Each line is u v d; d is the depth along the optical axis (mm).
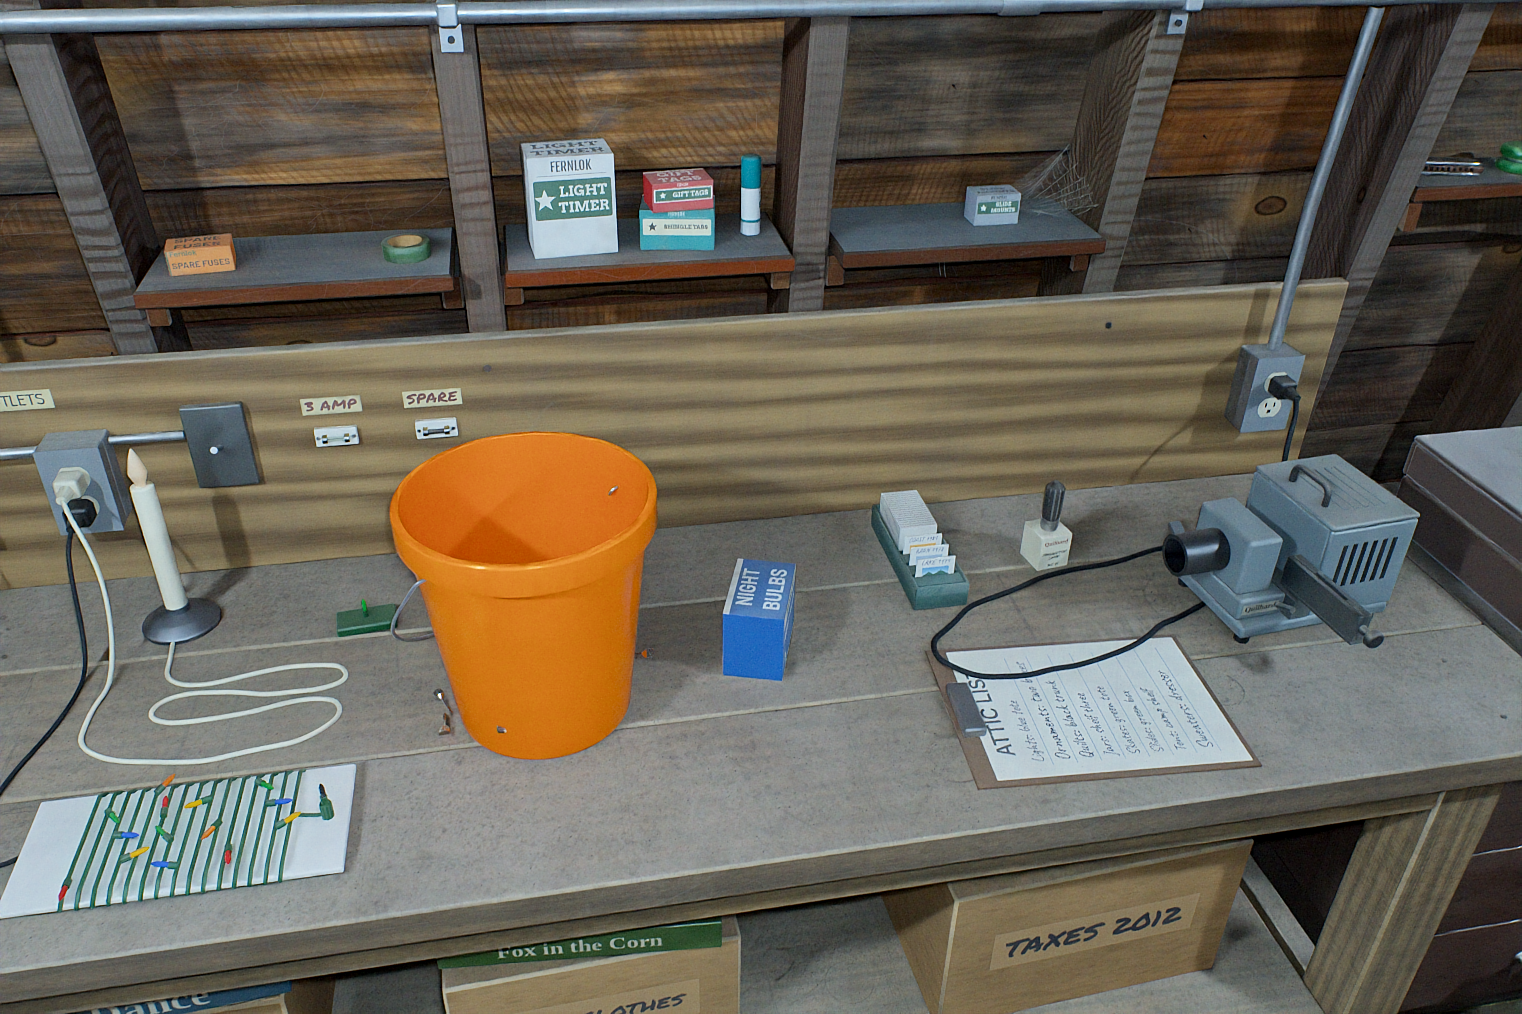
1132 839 1325
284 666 1383
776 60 1468
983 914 1507
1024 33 1505
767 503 1659
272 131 1411
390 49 1374
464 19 1205
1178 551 1429
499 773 1250
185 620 1431
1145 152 1492
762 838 1180
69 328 1529
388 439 1500
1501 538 1545
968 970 1561
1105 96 1511
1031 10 1306
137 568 1526
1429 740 1312
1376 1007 1613
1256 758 1279
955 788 1241
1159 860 1541
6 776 1236
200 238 1391
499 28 1381
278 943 1087
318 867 1121
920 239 1510
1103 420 1695
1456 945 1761
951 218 1581
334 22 1183
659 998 1503
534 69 1420
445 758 1267
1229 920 1778
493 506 1321
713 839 1178
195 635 1426
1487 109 1710
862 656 1421
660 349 1507
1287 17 1556
